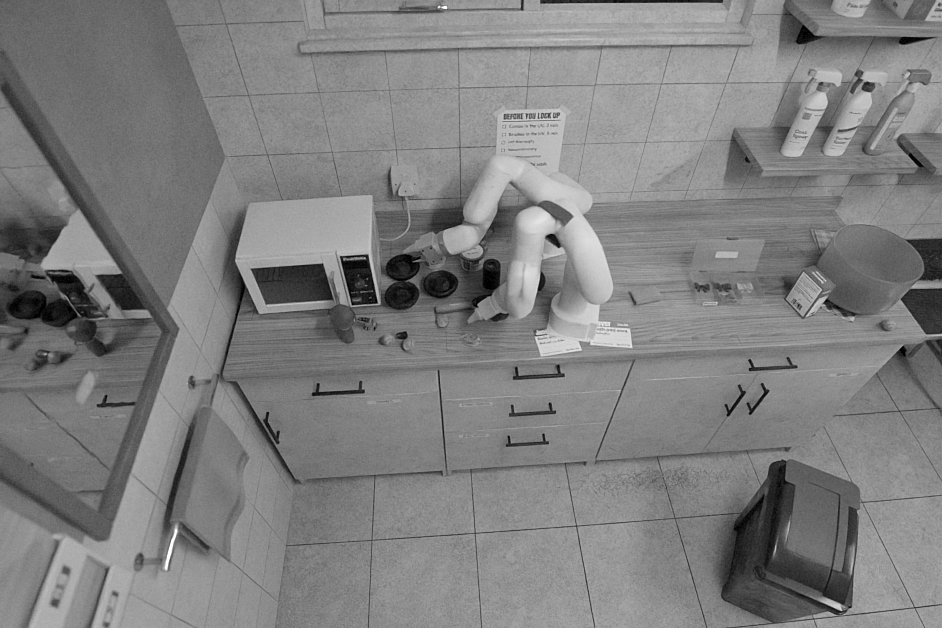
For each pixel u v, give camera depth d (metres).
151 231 1.246
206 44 1.437
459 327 1.661
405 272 1.765
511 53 1.523
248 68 1.496
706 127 1.751
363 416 1.837
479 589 2.021
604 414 1.950
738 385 1.860
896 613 1.976
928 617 1.967
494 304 1.504
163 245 1.298
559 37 1.477
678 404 1.935
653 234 1.939
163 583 1.217
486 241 1.904
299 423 1.842
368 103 1.605
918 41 1.507
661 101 1.669
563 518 2.193
